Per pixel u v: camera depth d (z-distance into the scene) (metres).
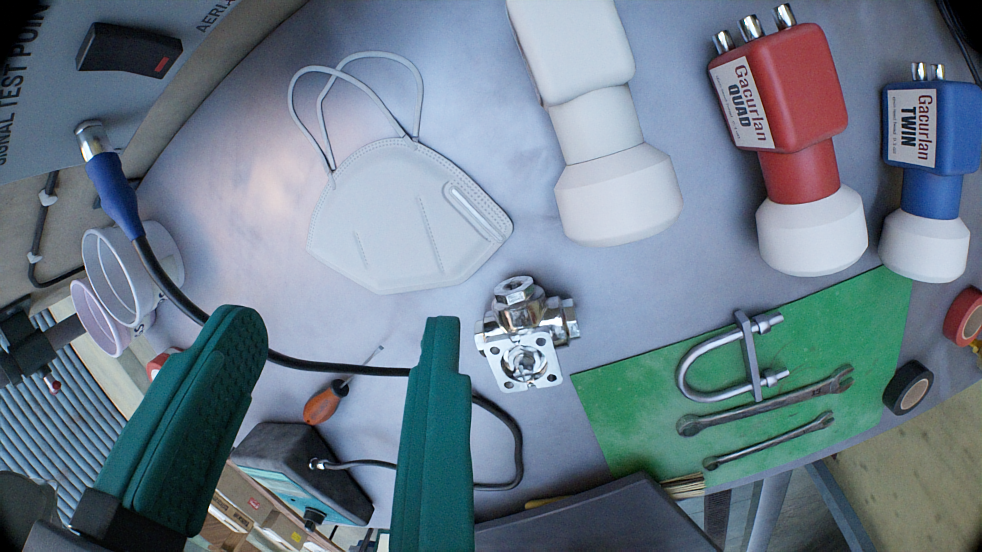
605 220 0.134
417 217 0.198
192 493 0.065
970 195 0.122
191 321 0.289
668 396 0.241
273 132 0.190
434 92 0.170
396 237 0.206
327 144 0.189
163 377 0.069
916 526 0.338
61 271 0.240
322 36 0.159
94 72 0.065
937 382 0.196
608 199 0.129
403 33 0.156
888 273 0.166
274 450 0.290
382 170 0.187
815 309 0.189
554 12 0.103
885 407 0.219
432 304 0.234
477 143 0.180
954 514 0.247
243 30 0.147
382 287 0.229
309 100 0.178
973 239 0.134
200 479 0.069
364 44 0.160
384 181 0.190
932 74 0.088
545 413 0.267
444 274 0.215
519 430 0.281
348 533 2.296
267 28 0.159
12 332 0.194
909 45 0.098
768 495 1.437
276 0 0.138
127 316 0.230
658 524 0.273
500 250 0.208
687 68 0.144
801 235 0.127
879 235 0.158
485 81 0.164
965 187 0.122
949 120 0.080
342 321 0.253
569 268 0.207
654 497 0.251
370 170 0.188
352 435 0.323
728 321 0.207
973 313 0.153
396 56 0.161
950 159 0.087
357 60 0.165
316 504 0.325
